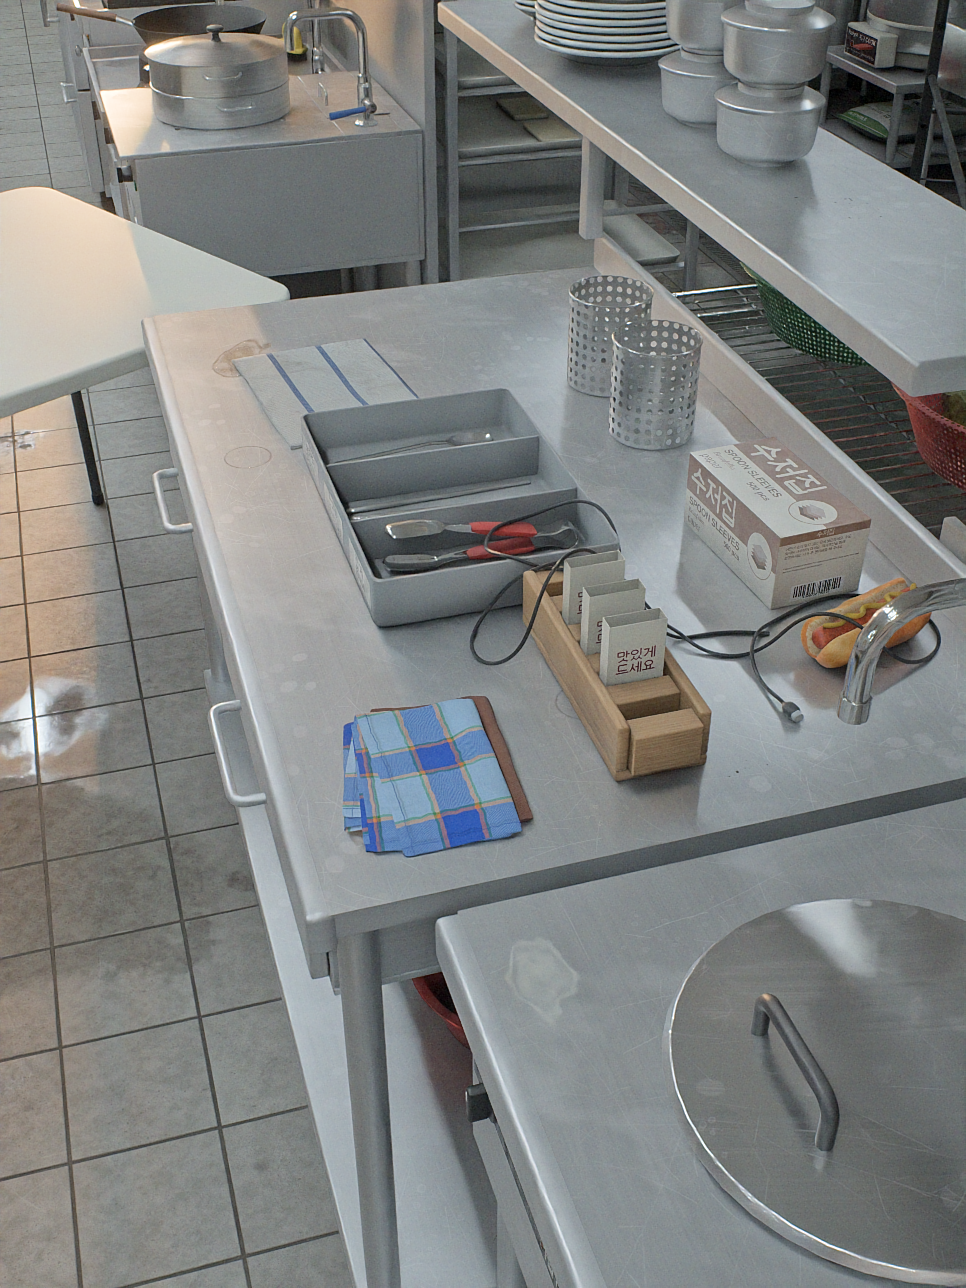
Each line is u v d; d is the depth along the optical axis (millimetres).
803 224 1263
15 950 2258
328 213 3211
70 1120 1998
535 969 1111
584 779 1295
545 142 3329
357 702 1388
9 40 7363
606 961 1118
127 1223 1868
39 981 2205
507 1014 1075
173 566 3184
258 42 3198
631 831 1239
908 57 5170
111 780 2593
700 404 1920
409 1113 1772
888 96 6273
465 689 1405
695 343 1808
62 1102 2023
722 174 1380
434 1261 1609
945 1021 1033
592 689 1308
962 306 1110
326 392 1945
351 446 1804
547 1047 1050
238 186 3119
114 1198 1898
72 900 2347
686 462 1786
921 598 1054
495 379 1984
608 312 1867
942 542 1528
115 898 2351
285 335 2109
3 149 5777
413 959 1342
